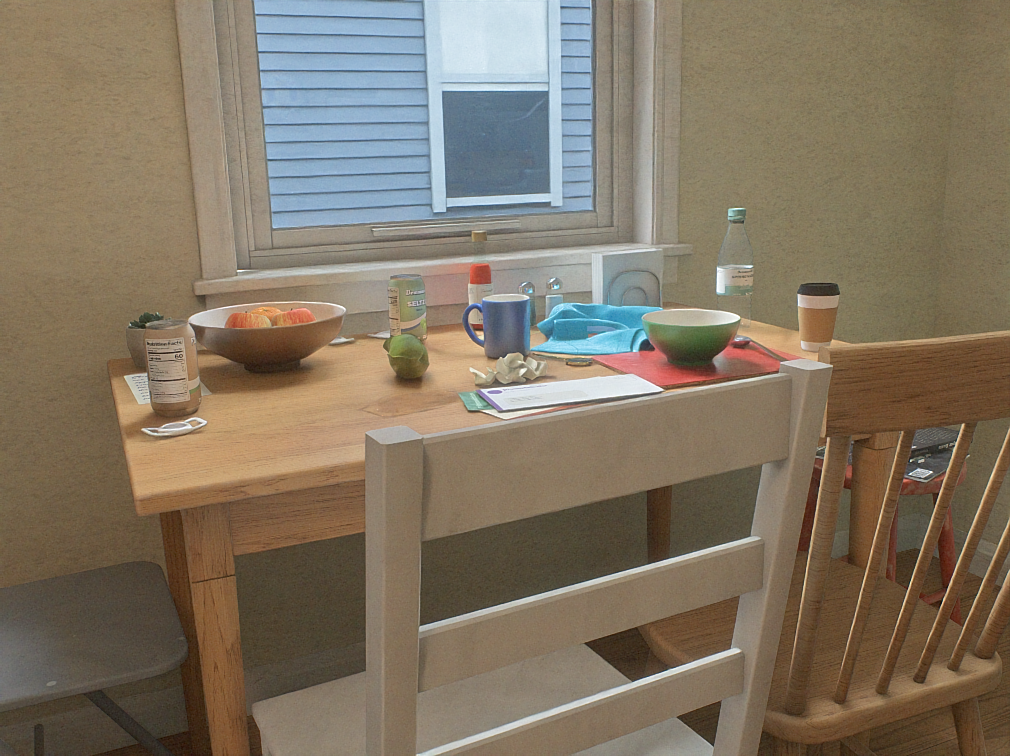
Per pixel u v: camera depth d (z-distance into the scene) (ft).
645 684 2.821
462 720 3.582
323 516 3.678
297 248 6.028
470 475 2.215
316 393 4.486
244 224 5.863
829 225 7.404
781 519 2.760
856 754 5.234
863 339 7.794
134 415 4.190
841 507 8.090
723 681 2.962
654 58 6.478
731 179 6.947
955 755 5.643
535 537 6.906
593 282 6.182
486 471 2.233
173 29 5.255
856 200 7.461
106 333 5.441
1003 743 5.741
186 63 5.266
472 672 2.427
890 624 4.201
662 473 2.487
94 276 5.354
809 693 3.695
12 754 3.748
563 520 6.973
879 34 7.216
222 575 3.537
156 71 5.264
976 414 3.033
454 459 2.187
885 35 7.241
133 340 5.069
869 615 4.286
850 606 4.373
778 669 3.869
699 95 6.692
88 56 5.116
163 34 5.240
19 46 4.978
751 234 7.122
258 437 3.815
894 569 6.022
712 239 6.989
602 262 6.063
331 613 6.376
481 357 5.160
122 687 5.906
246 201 5.841
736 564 2.793
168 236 5.468
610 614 2.605
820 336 5.022
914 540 8.477
